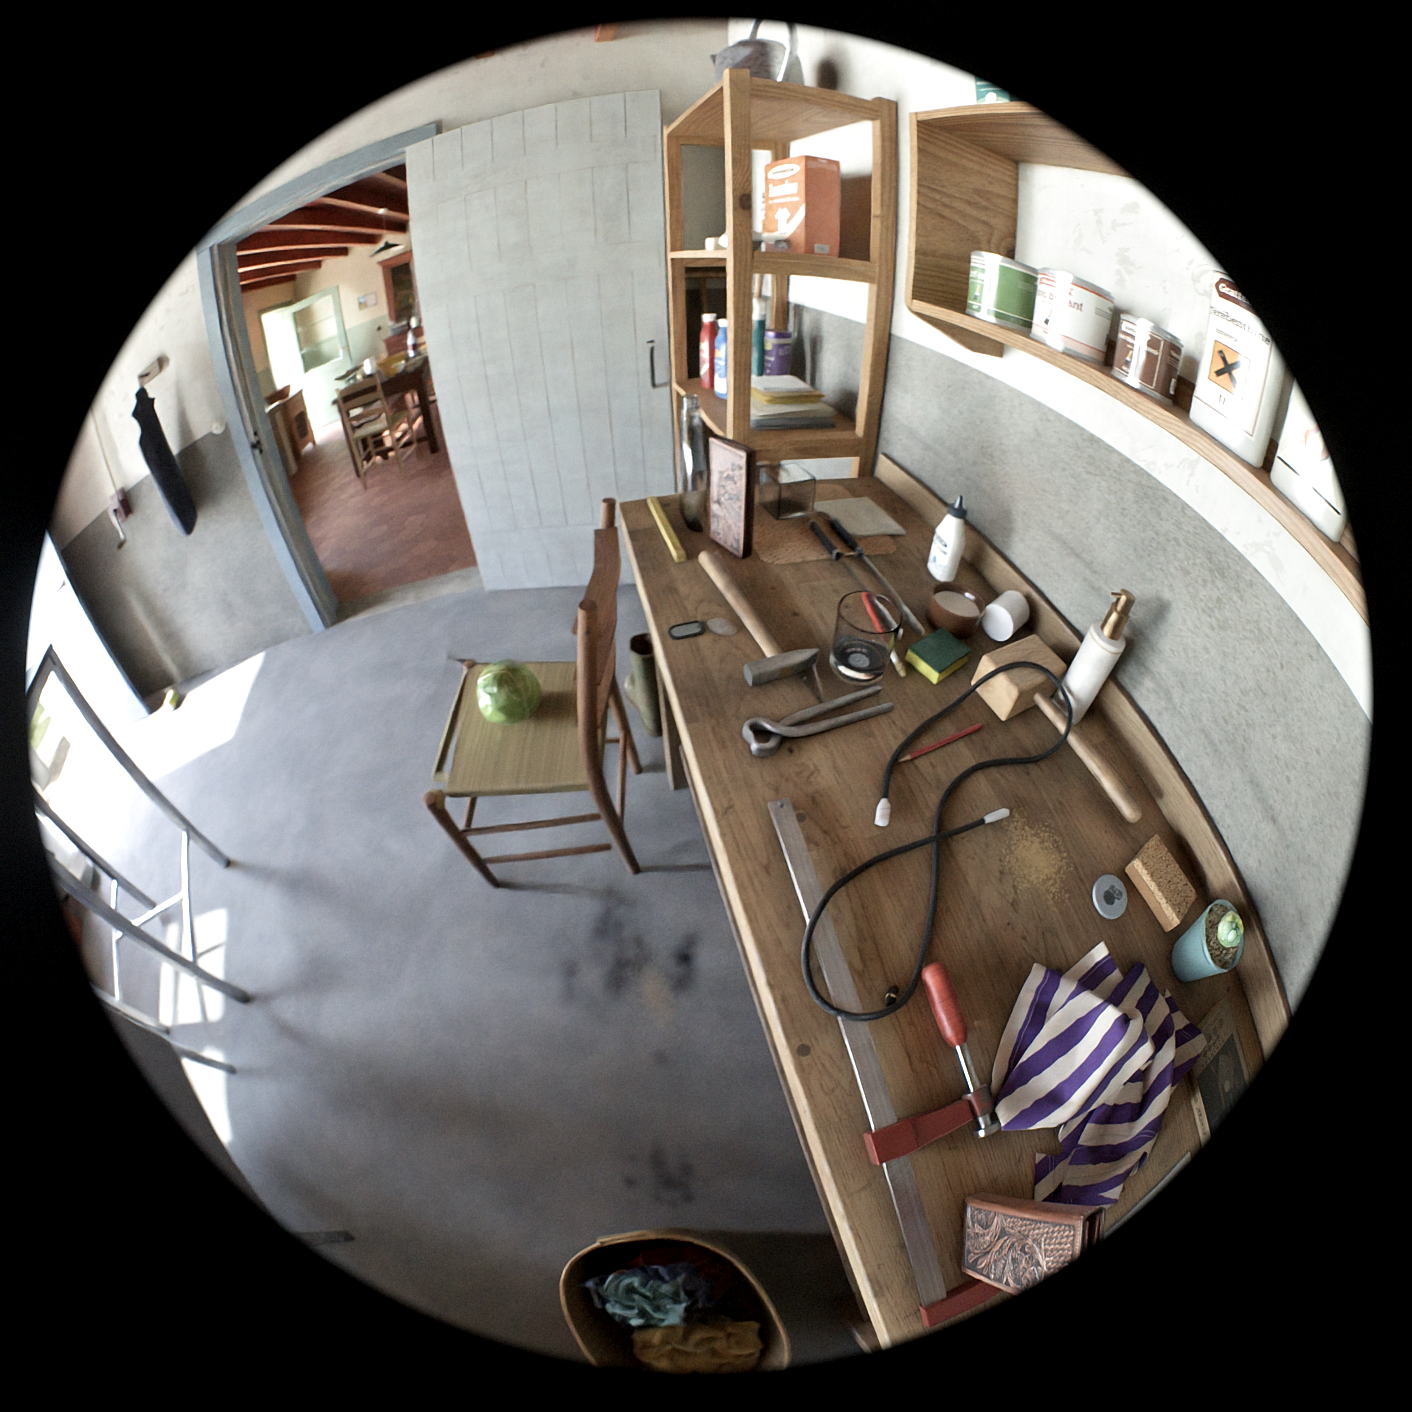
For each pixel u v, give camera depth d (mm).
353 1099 877
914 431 947
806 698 660
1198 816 437
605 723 1186
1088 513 583
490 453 1796
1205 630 420
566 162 979
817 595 801
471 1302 493
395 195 2454
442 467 3440
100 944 880
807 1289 588
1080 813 524
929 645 689
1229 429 231
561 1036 1090
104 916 516
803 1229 725
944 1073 354
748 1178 838
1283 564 274
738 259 736
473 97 732
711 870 1407
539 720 1183
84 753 1586
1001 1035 369
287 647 2112
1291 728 292
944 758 592
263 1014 979
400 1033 1043
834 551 850
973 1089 325
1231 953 295
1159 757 509
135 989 835
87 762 1541
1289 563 265
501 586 2266
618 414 1710
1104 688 606
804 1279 613
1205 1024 288
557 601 2214
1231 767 394
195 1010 898
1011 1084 320
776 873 507
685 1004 1156
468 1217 703
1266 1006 249
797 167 648
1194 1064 260
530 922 1299
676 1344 382
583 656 817
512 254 1226
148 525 1357
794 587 815
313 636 2154
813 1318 513
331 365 4811
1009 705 603
